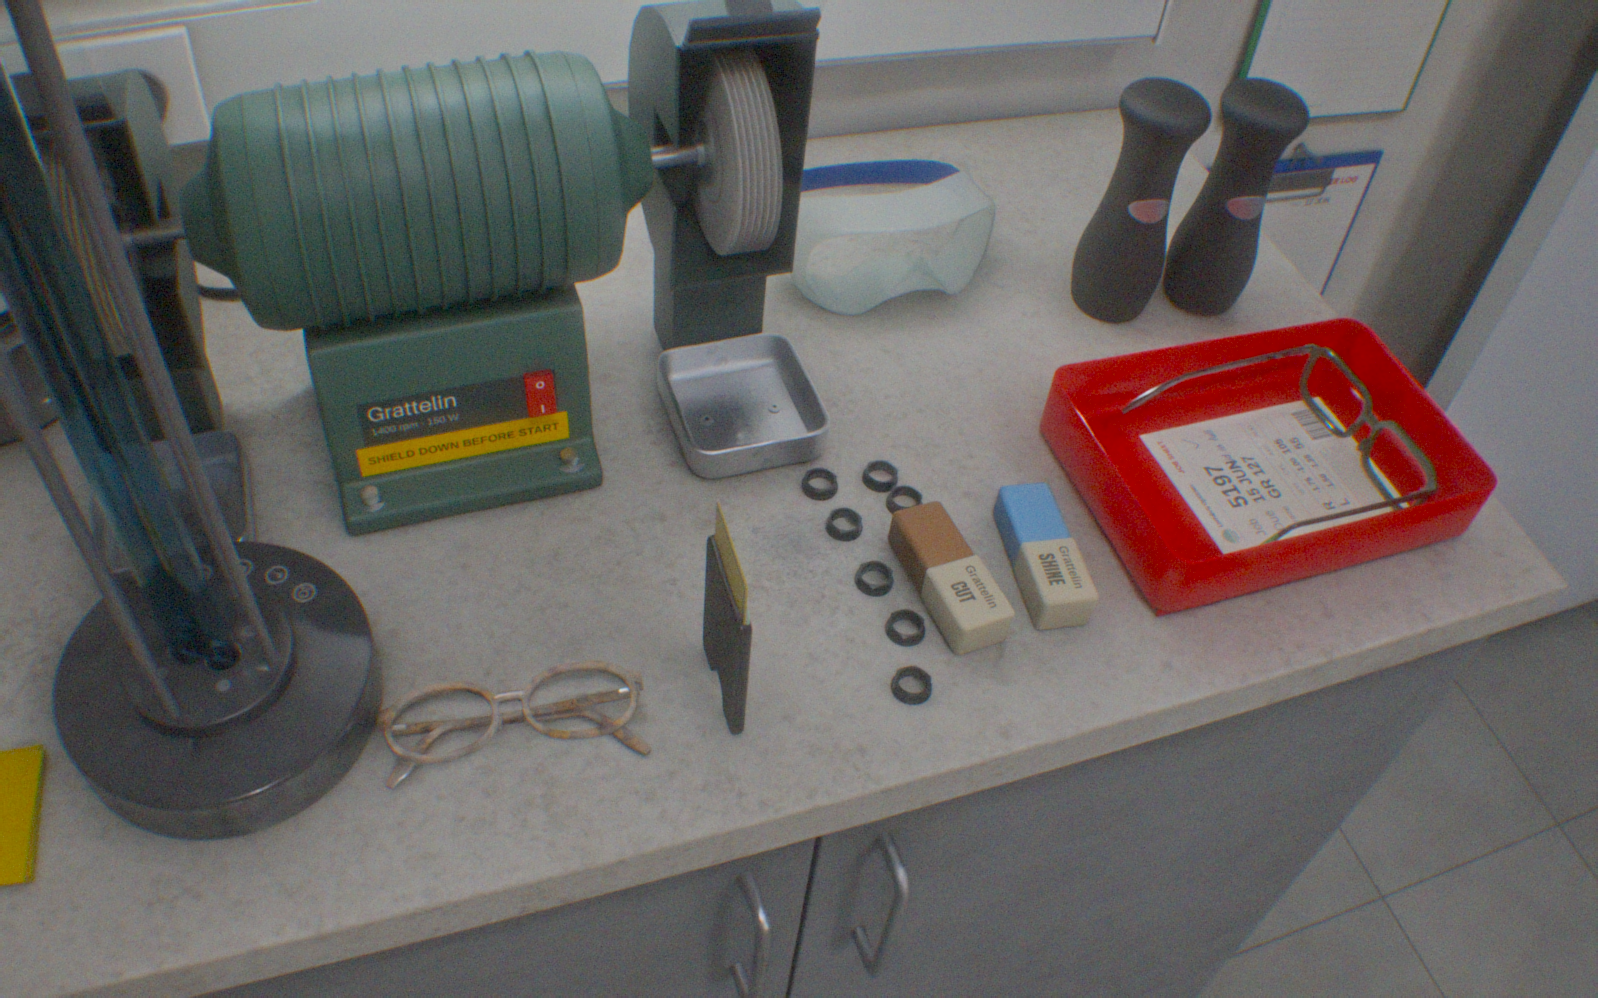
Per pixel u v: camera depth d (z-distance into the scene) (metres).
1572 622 1.988
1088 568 0.761
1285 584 0.767
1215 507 0.792
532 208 0.636
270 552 0.667
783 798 0.644
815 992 0.911
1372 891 1.644
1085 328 0.907
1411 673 0.856
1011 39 0.977
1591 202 1.184
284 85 0.806
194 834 0.590
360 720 0.622
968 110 1.068
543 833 0.618
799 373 0.817
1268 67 1.126
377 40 0.807
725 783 0.646
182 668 0.604
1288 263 0.987
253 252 0.598
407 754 0.621
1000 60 1.040
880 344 0.874
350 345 0.669
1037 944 1.004
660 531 0.749
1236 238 0.878
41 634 0.661
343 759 0.617
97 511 0.695
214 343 0.819
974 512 0.782
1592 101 1.114
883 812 0.674
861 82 1.012
